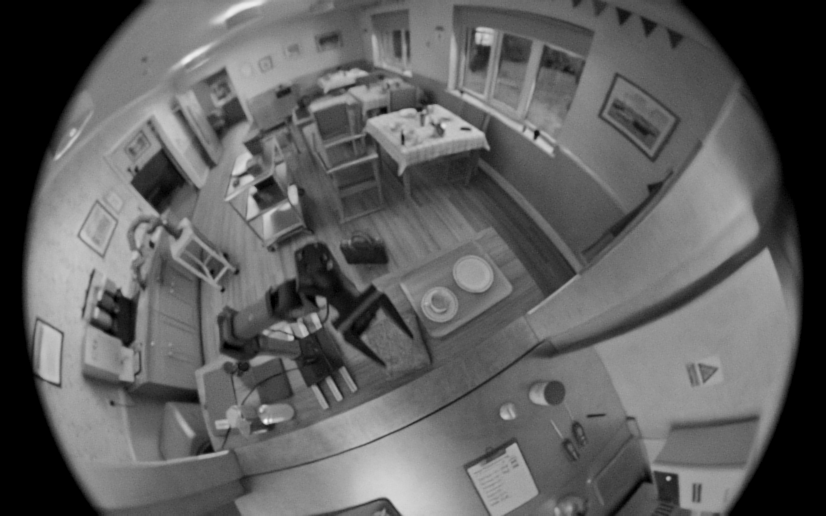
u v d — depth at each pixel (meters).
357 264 2.060
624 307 0.429
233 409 0.602
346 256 1.931
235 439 0.638
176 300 1.465
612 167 1.114
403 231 2.210
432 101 2.722
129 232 0.765
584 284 0.505
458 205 2.355
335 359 0.793
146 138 1.782
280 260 2.112
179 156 2.174
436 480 0.611
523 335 0.838
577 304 0.557
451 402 0.775
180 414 0.848
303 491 0.569
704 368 0.241
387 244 2.147
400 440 0.686
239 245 2.238
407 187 2.065
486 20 1.106
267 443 0.650
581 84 0.907
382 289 0.941
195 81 1.799
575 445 0.614
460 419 0.714
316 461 0.643
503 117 1.886
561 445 0.626
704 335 0.253
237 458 0.595
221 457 0.516
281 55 2.605
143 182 2.314
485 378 0.774
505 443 0.658
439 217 2.281
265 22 1.442
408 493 0.589
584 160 1.327
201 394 0.709
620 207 1.206
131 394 0.668
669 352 0.402
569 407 0.693
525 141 1.800
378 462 0.647
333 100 2.415
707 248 0.145
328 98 2.505
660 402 0.433
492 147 2.278
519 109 1.749
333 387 0.753
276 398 0.736
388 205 2.372
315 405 0.738
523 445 0.649
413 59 2.378
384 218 2.291
